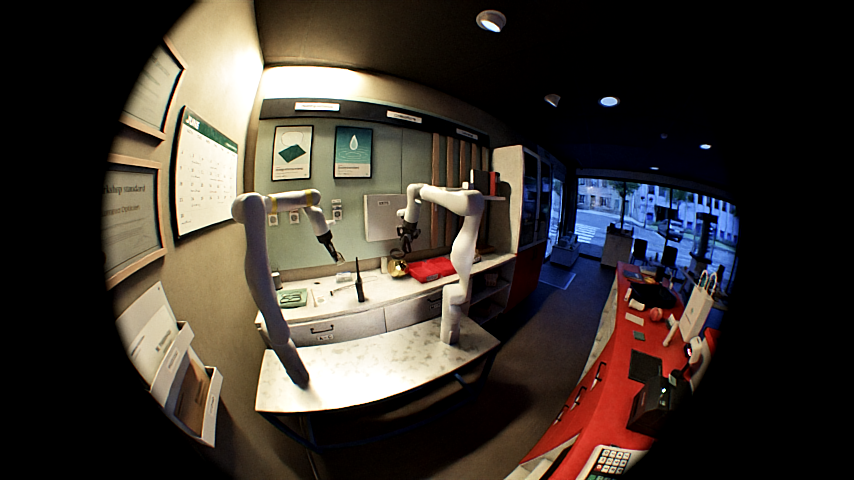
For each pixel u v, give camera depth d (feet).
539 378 3.214
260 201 1.231
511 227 5.732
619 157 6.166
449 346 2.534
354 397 1.498
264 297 1.258
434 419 2.336
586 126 4.634
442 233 5.388
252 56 1.311
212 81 0.675
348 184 3.753
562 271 10.040
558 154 9.605
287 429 0.976
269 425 0.879
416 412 2.781
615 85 1.749
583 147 6.971
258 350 1.917
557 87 3.106
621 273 3.047
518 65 2.775
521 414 2.281
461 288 2.484
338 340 2.606
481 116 5.679
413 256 5.056
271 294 1.339
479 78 3.705
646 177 6.191
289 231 3.203
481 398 3.050
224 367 0.822
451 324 2.506
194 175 0.898
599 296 6.255
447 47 2.606
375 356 2.277
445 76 3.797
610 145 5.285
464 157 5.301
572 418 0.852
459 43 2.432
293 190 3.129
